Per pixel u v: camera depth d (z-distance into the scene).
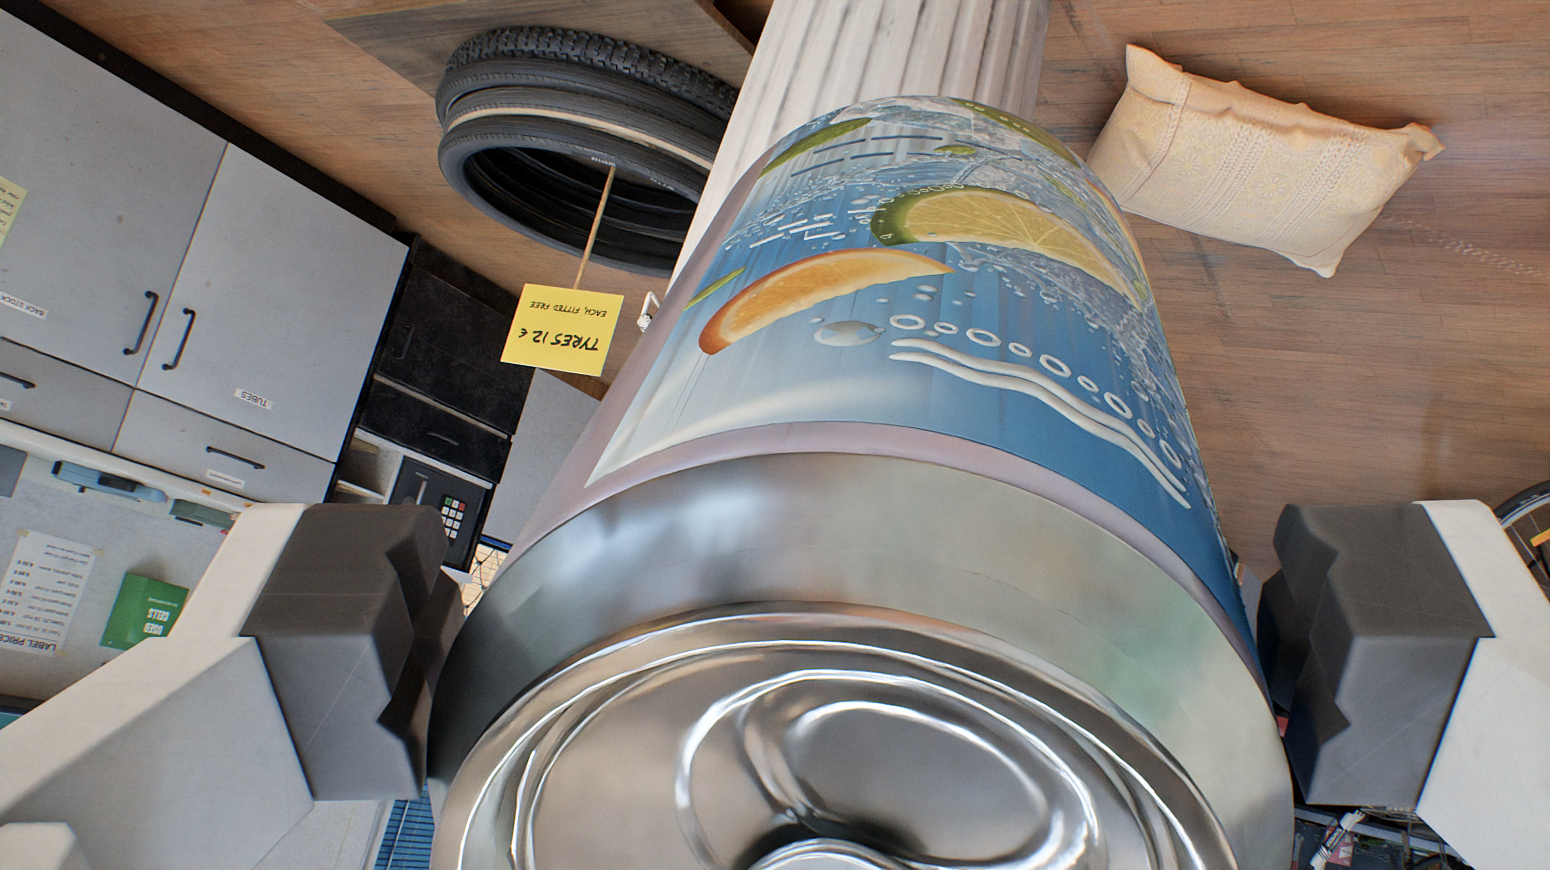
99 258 2.960
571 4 2.069
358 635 0.094
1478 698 0.092
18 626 3.379
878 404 0.095
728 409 0.098
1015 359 0.107
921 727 0.089
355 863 4.384
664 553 0.088
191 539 3.762
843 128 0.172
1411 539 0.099
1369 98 1.944
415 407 3.856
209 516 3.562
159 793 0.090
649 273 2.670
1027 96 1.801
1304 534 0.102
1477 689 0.092
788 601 0.082
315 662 0.096
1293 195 2.001
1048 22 1.965
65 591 3.471
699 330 0.118
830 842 0.092
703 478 0.090
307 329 3.436
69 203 2.892
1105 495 0.093
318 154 3.387
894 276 0.118
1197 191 2.046
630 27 2.092
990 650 0.080
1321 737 0.098
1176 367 3.295
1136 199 2.162
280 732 0.098
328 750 0.101
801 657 0.087
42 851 0.078
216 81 3.070
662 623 0.083
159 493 3.198
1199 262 2.654
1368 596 0.095
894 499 0.087
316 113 3.106
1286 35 1.846
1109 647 0.086
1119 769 0.090
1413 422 3.244
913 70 1.681
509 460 4.787
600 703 0.092
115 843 0.088
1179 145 1.973
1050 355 0.111
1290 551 0.105
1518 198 2.109
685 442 0.095
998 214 0.139
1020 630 0.084
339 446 3.558
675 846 0.096
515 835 0.099
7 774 0.083
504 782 0.094
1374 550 0.099
